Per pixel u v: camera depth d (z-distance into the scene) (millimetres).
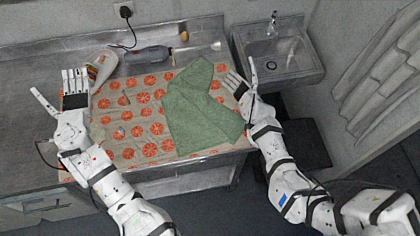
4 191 1190
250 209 2034
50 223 1997
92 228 1982
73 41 1448
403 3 1031
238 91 1182
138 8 1371
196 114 1322
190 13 1458
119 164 1238
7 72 1446
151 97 1380
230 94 1386
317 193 833
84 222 1999
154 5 1374
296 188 879
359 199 657
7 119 1333
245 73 1496
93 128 1309
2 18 1279
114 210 740
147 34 1503
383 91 1111
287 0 1507
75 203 1621
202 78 1422
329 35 1514
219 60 1474
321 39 1596
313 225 778
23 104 1367
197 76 1427
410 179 2125
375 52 1128
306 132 1718
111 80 1423
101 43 1496
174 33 1533
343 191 2088
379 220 565
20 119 1332
